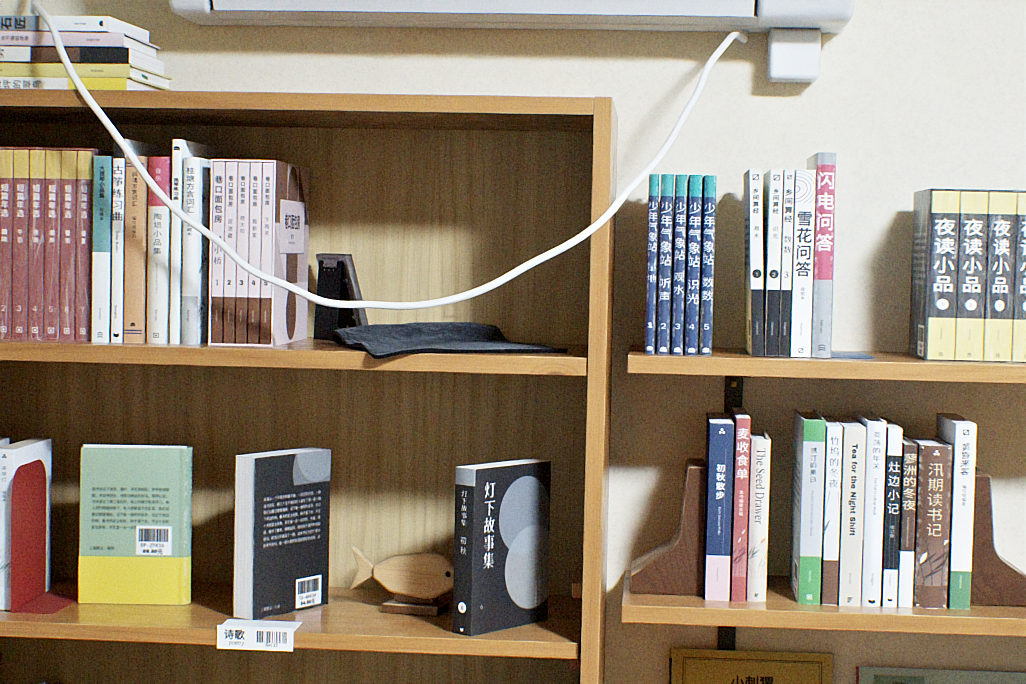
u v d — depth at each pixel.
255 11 2.183
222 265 2.077
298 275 2.215
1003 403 2.255
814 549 2.095
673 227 2.275
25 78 2.072
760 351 2.081
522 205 2.279
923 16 2.240
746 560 2.099
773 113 2.259
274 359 2.019
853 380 2.267
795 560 2.149
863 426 2.096
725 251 2.271
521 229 2.281
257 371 2.314
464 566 2.041
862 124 2.252
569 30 2.273
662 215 2.086
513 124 2.155
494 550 2.059
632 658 2.304
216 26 2.305
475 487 2.030
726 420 2.135
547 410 2.289
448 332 2.190
